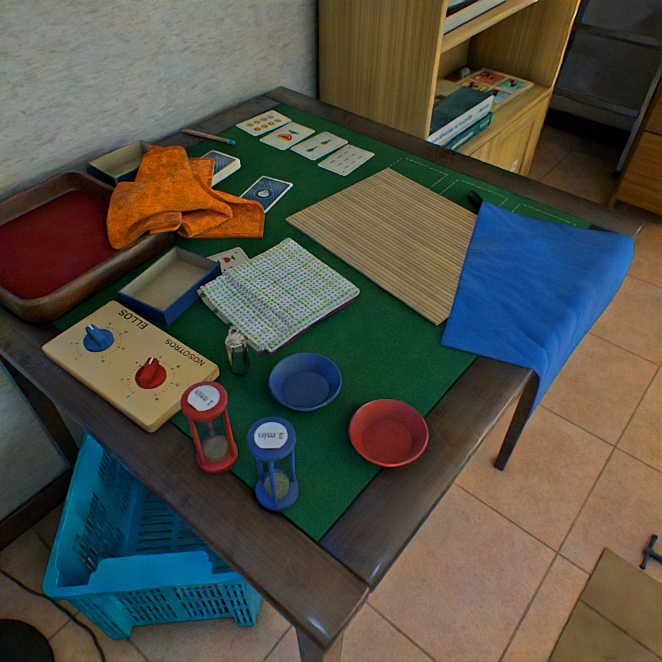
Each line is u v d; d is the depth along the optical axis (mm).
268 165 979
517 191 929
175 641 1115
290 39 1206
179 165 910
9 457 1143
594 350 1670
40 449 1198
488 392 635
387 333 699
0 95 818
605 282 781
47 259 779
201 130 1065
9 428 1109
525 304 736
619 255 812
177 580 897
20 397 1094
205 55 1057
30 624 1136
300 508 536
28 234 818
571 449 1431
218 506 536
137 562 916
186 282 757
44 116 879
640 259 1973
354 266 782
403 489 550
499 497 1336
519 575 1211
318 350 677
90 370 633
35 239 810
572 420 1493
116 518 1205
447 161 995
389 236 831
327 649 459
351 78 1243
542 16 1603
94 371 632
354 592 483
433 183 944
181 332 696
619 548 1256
